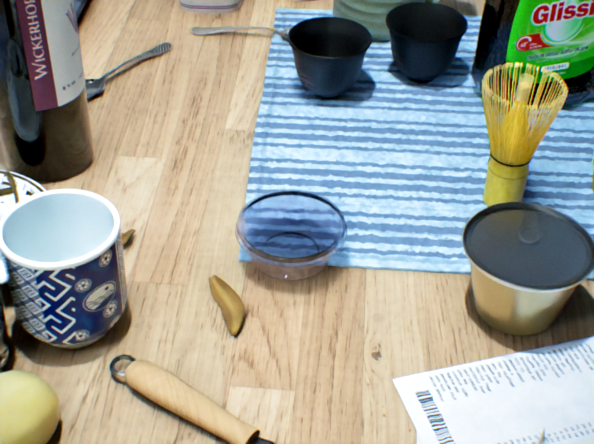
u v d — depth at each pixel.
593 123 0.843
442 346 0.642
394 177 0.780
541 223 0.653
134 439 0.582
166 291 0.680
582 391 0.612
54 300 0.590
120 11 0.998
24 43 0.692
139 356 0.633
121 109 0.857
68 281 0.582
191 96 0.875
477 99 0.871
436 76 0.876
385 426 0.591
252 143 0.819
